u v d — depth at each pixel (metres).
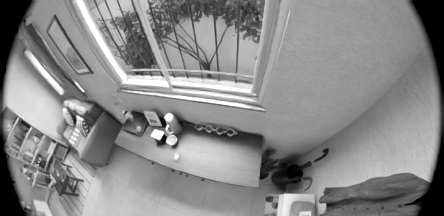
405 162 0.157
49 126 1.192
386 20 0.126
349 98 0.450
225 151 0.906
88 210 1.020
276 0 0.294
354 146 0.517
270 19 0.359
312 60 0.383
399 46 0.144
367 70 0.300
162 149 0.925
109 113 1.613
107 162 1.565
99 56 0.595
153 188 1.394
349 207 0.346
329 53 0.333
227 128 1.015
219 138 0.969
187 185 1.438
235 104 0.713
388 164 0.247
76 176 1.315
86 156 1.112
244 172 0.809
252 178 0.781
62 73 0.708
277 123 0.796
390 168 0.230
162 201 1.300
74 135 1.385
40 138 0.926
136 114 1.135
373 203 0.222
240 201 1.305
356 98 0.431
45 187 0.777
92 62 0.631
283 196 0.805
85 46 0.497
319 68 0.398
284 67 0.451
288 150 1.159
